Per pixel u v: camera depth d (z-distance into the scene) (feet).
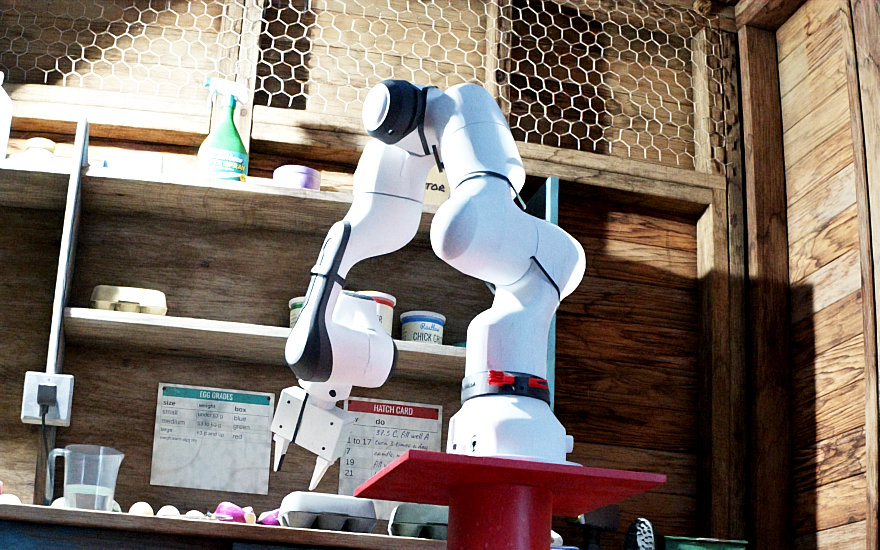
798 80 9.958
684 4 10.410
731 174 10.249
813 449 9.475
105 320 8.339
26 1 9.652
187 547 7.084
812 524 9.409
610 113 10.444
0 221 9.023
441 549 7.227
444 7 10.303
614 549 9.891
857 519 8.780
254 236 9.355
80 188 8.590
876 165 8.203
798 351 9.812
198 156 8.969
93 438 8.933
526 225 6.066
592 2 10.260
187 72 9.810
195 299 9.208
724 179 10.219
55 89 9.293
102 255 9.127
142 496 8.940
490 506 5.814
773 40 10.346
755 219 10.034
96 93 9.348
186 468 9.015
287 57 9.983
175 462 9.007
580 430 9.979
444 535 7.551
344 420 7.489
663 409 10.142
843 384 9.097
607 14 10.431
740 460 9.884
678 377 10.205
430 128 6.619
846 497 8.955
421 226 9.117
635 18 10.448
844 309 9.143
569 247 6.237
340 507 7.395
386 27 9.837
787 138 10.135
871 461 8.110
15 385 8.882
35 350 8.942
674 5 10.403
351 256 6.981
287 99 9.928
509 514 5.800
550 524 5.952
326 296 6.964
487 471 5.580
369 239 6.987
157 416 9.029
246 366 9.207
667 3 10.389
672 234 10.387
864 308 8.311
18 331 8.938
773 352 9.883
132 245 9.178
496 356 5.972
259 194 8.685
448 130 6.420
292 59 9.989
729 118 10.330
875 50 8.209
